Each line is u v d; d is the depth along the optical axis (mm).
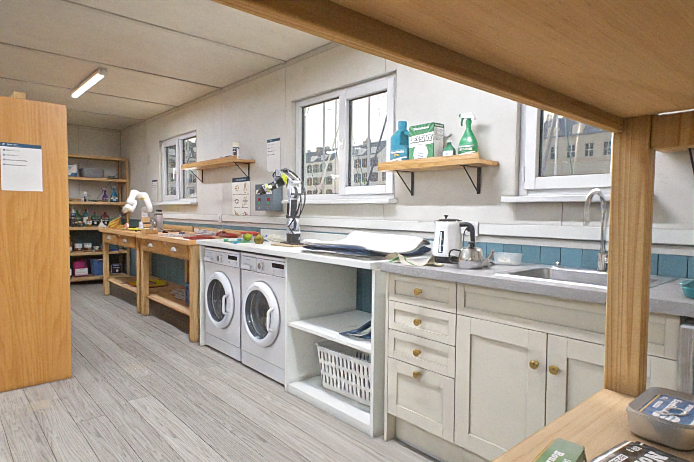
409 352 2201
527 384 1751
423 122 2847
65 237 3101
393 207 3053
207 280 3757
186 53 3786
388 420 2324
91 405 2725
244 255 3364
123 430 2421
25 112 2930
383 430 2404
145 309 4979
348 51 3350
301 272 2977
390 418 2333
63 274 3103
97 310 5235
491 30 327
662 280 1772
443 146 2656
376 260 2383
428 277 2043
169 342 4005
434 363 2087
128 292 6363
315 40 3457
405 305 2202
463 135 2506
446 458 2124
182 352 3729
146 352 3723
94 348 3822
